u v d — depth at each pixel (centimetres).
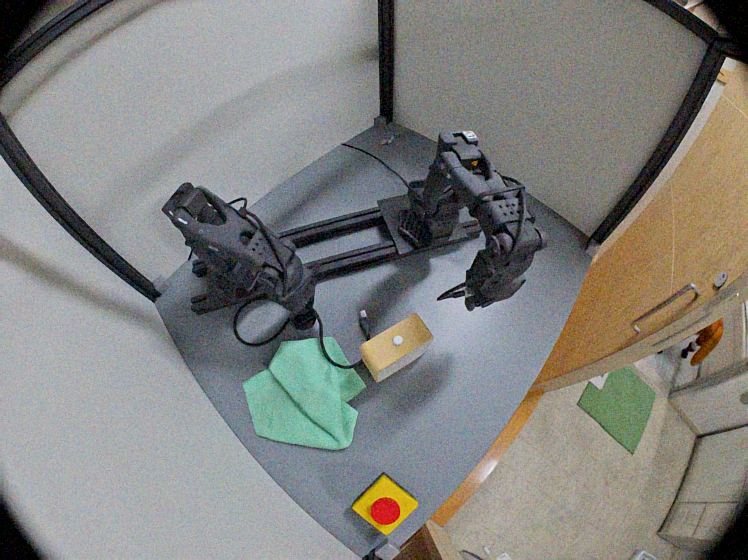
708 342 84.2
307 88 55.2
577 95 39.2
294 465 39.7
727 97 25.3
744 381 50.1
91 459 11.5
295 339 50.2
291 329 51.1
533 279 54.6
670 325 43.0
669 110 25.2
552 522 90.1
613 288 91.6
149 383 29.8
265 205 66.0
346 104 67.4
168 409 29.5
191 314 52.7
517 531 91.0
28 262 15.5
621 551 67.8
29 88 10.9
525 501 98.5
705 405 80.4
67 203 27.8
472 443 40.7
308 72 52.1
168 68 30.0
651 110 28.5
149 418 24.0
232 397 45.0
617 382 120.5
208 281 52.2
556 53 35.6
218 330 51.1
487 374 46.2
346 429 42.0
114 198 36.3
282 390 45.2
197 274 55.9
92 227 34.9
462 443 40.9
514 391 44.4
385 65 63.4
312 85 55.6
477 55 48.0
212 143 47.2
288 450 40.9
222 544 16.4
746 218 21.4
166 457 21.3
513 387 44.7
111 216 37.6
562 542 82.7
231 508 23.0
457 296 33.2
